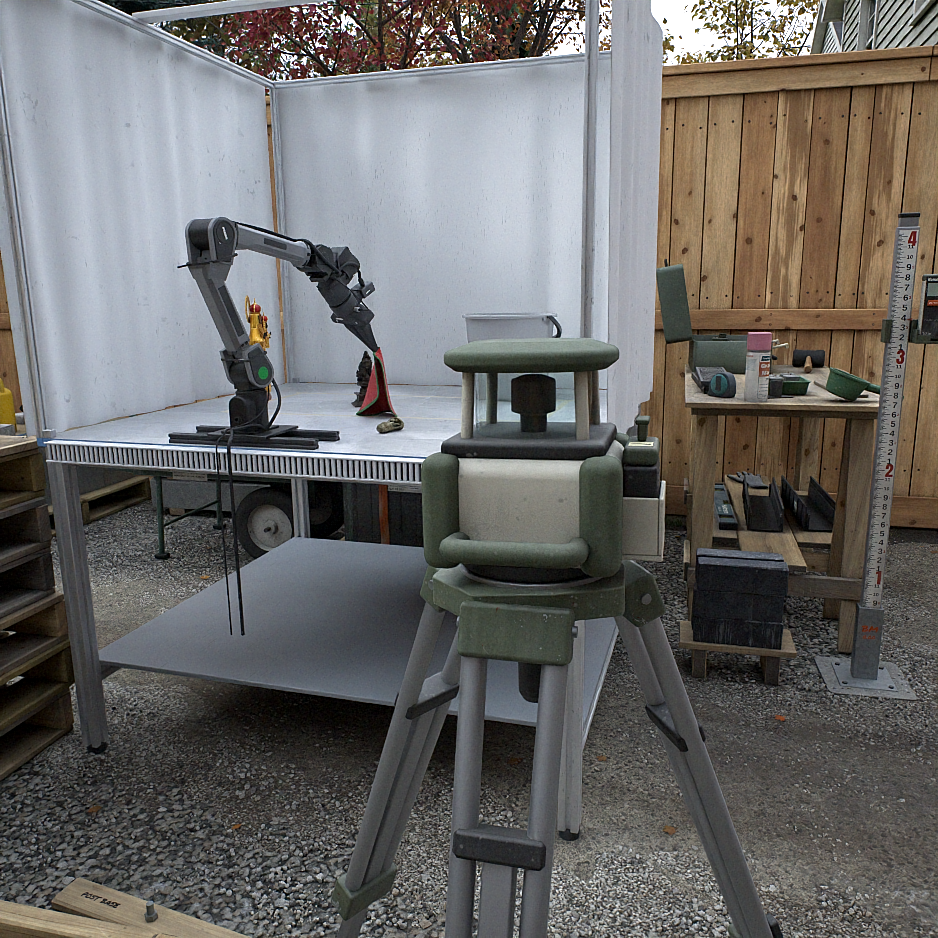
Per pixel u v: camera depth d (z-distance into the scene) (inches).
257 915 57.35
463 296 104.19
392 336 108.42
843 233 135.58
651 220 86.09
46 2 70.52
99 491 161.52
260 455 63.67
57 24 71.73
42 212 71.90
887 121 130.64
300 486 113.69
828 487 144.75
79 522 73.84
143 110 83.24
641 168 74.70
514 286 101.95
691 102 137.05
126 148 80.64
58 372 74.14
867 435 95.37
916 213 80.04
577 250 98.61
